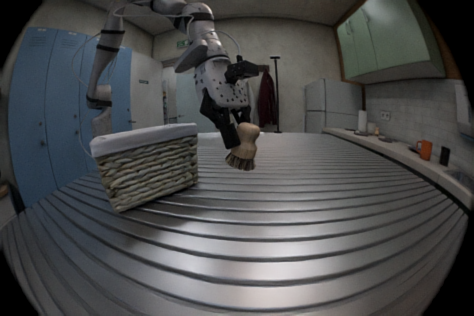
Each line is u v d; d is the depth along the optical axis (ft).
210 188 1.198
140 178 0.904
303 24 5.347
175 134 1.016
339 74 5.843
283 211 0.886
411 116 2.056
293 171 1.458
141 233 0.681
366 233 0.545
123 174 0.821
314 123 5.672
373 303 0.197
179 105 11.026
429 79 0.970
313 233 0.653
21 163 0.836
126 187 0.850
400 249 0.340
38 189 1.243
